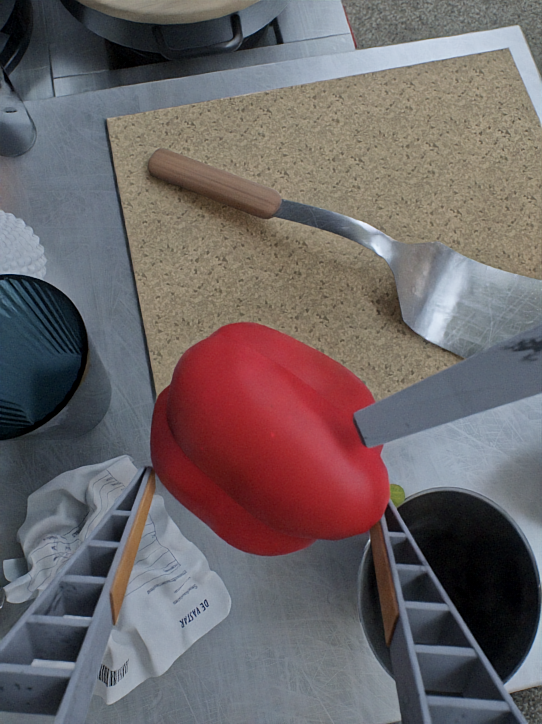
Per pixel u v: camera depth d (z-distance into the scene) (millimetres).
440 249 401
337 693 335
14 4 584
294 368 188
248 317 394
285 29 644
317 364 192
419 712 131
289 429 170
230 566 353
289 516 172
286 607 347
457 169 430
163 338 388
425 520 309
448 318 394
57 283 403
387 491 177
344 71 459
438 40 469
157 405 203
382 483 174
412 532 326
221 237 410
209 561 354
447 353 390
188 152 429
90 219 417
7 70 612
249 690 334
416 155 433
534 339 137
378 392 381
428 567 169
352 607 348
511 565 289
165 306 395
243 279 402
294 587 351
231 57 632
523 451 377
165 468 189
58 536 342
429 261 396
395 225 416
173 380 187
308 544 193
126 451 371
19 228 368
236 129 436
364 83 450
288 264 406
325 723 330
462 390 147
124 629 329
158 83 452
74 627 143
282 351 192
